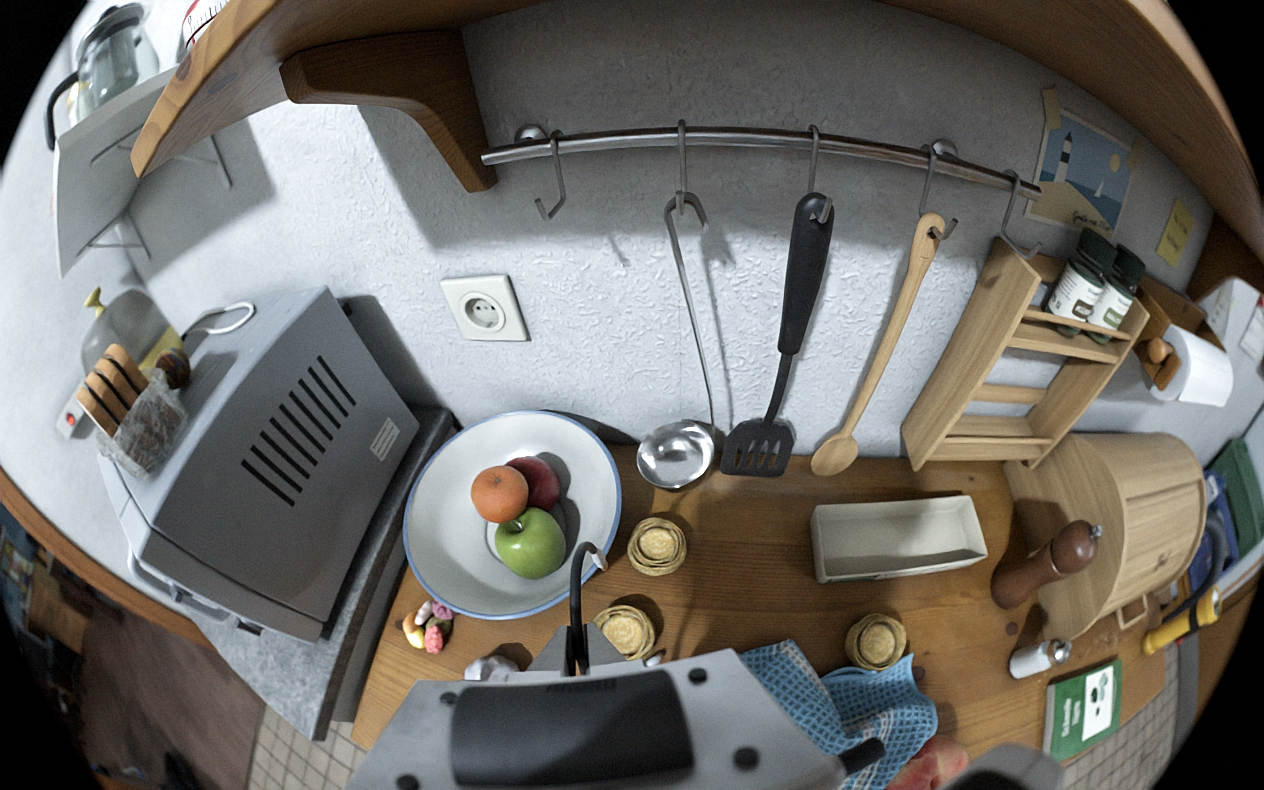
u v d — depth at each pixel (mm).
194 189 284
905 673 261
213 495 201
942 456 337
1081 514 225
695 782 56
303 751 670
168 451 182
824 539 389
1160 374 128
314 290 324
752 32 173
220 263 390
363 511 390
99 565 263
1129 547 149
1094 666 154
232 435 227
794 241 212
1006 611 269
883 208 238
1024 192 154
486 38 193
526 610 303
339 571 341
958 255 244
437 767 58
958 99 159
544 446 476
